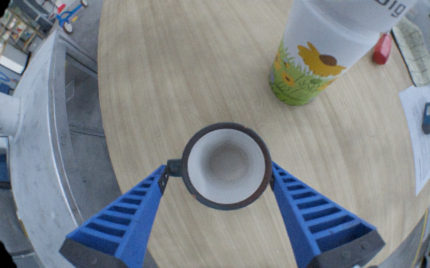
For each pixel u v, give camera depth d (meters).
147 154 0.199
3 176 0.455
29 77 0.201
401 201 0.162
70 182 0.181
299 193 0.095
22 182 0.164
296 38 0.098
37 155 0.167
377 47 0.176
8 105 0.135
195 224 0.184
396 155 0.176
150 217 0.093
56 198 0.155
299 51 0.104
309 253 0.056
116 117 0.209
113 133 0.206
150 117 0.205
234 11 0.222
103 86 0.218
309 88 0.140
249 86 0.203
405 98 0.186
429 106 0.155
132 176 0.196
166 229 0.184
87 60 0.355
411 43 0.183
